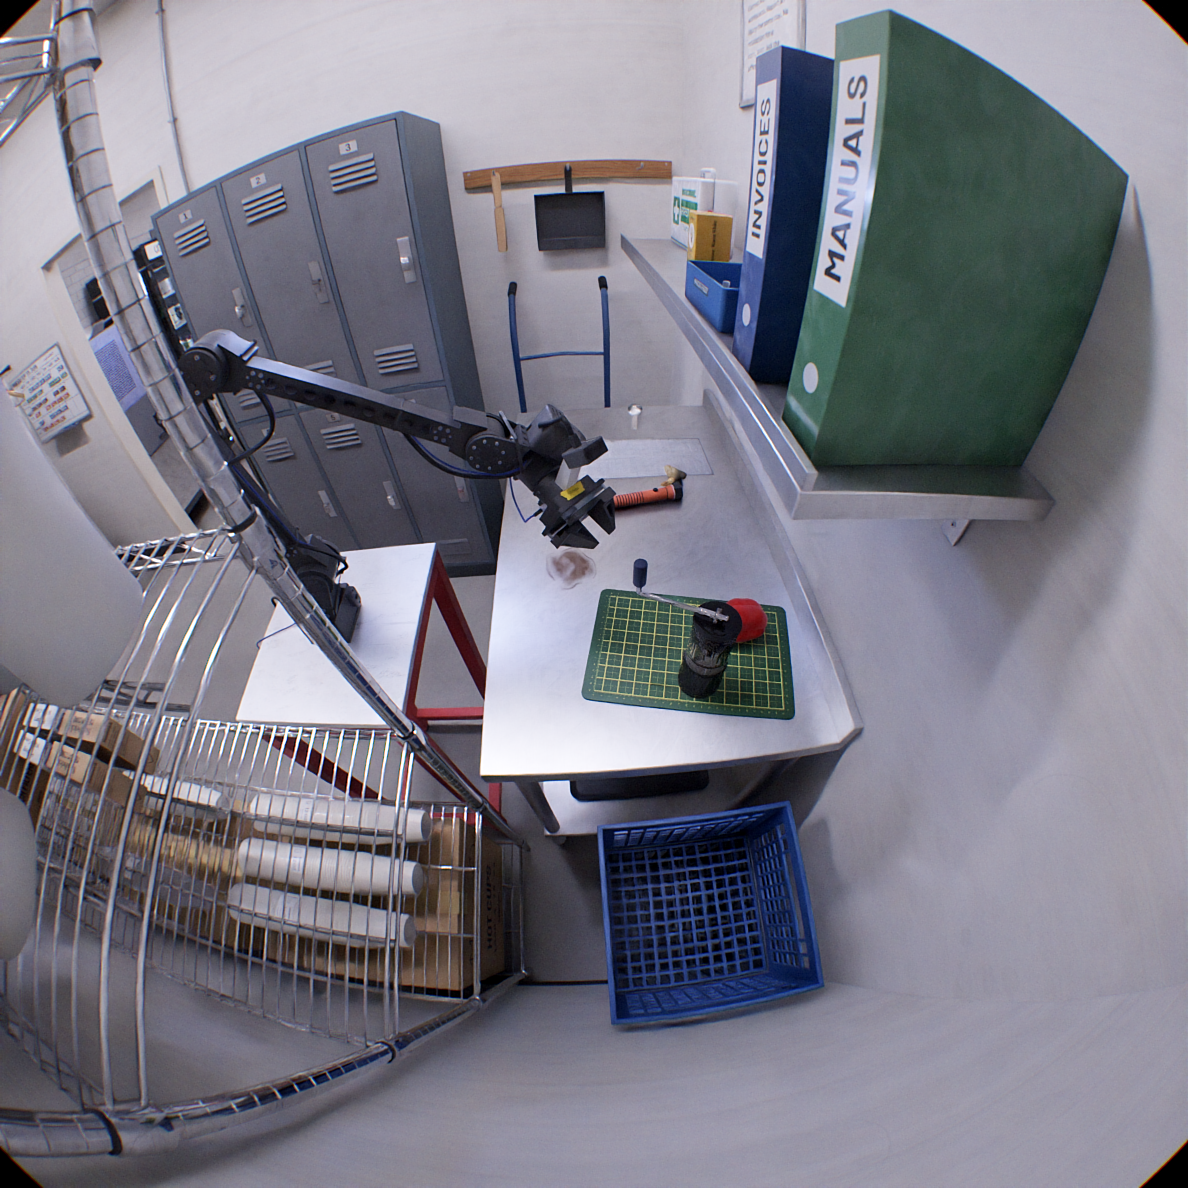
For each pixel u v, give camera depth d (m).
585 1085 0.320
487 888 1.011
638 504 1.063
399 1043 0.323
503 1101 0.272
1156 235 0.088
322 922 0.621
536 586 0.913
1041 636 0.304
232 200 0.770
